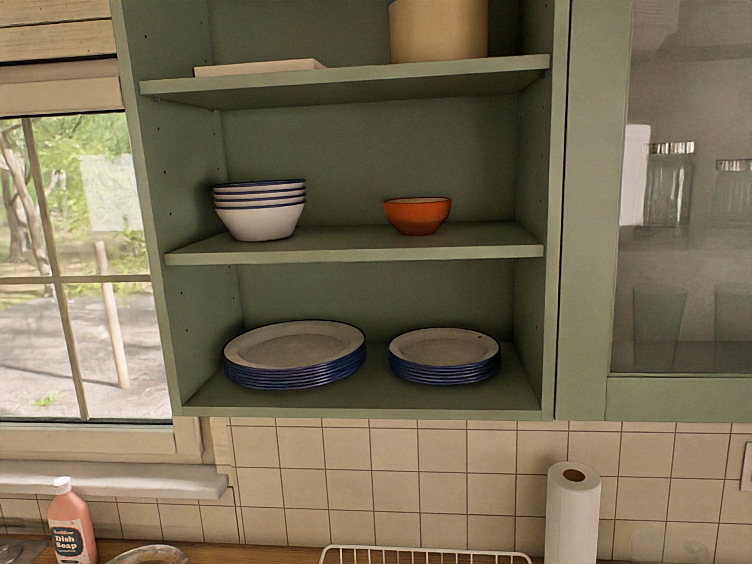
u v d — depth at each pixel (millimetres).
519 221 933
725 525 1114
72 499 1180
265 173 1013
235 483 1225
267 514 1237
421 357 895
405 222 820
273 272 1061
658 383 732
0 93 1080
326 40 942
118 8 689
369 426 1150
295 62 713
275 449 1191
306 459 1188
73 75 1076
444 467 1154
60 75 1079
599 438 1097
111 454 1296
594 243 695
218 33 959
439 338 984
